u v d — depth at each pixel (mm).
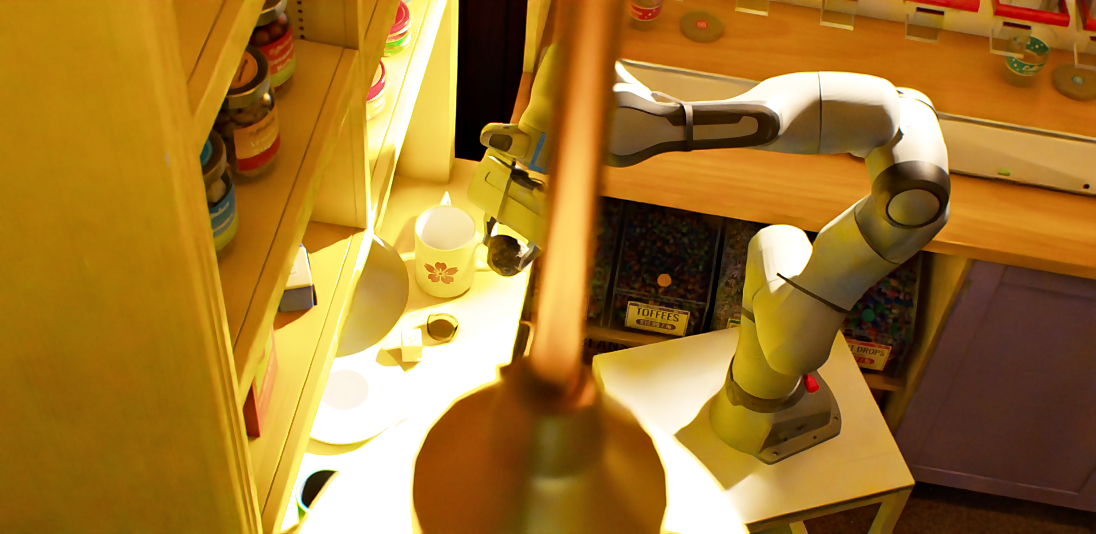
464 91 3446
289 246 1549
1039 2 2515
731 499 2509
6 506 1564
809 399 2534
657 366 2660
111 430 1412
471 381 2403
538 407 406
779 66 2929
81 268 1221
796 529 3069
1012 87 2947
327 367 1863
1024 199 2769
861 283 2235
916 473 3287
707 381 2649
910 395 3106
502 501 424
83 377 1348
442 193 2636
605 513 430
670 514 490
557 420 406
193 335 1270
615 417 445
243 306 1496
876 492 2541
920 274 3184
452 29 2379
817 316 2250
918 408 3104
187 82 1187
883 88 2033
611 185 2710
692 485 512
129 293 1237
